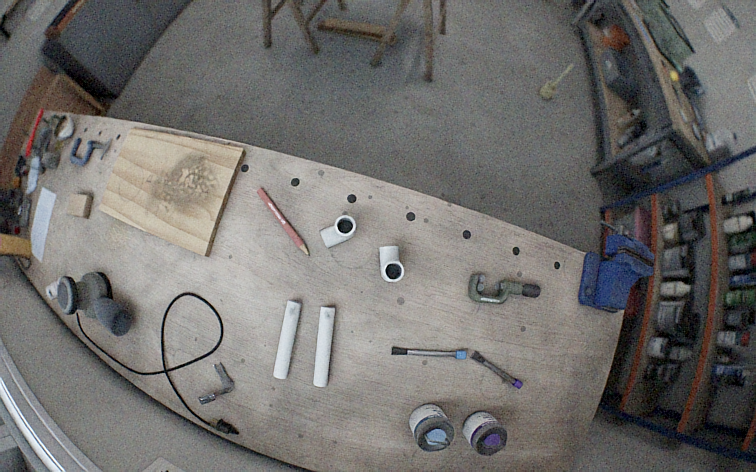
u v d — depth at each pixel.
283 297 0.506
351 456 0.461
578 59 1.830
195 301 0.490
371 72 1.609
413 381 0.496
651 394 0.874
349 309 0.511
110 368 0.453
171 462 0.305
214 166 0.517
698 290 0.861
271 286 0.507
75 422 0.215
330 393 0.482
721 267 0.565
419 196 0.553
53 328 0.391
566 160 1.612
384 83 1.600
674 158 1.191
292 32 1.641
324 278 0.517
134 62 1.480
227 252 0.511
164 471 0.268
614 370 1.305
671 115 0.802
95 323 0.453
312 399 0.478
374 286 0.520
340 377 0.489
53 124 0.523
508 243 0.550
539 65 1.748
